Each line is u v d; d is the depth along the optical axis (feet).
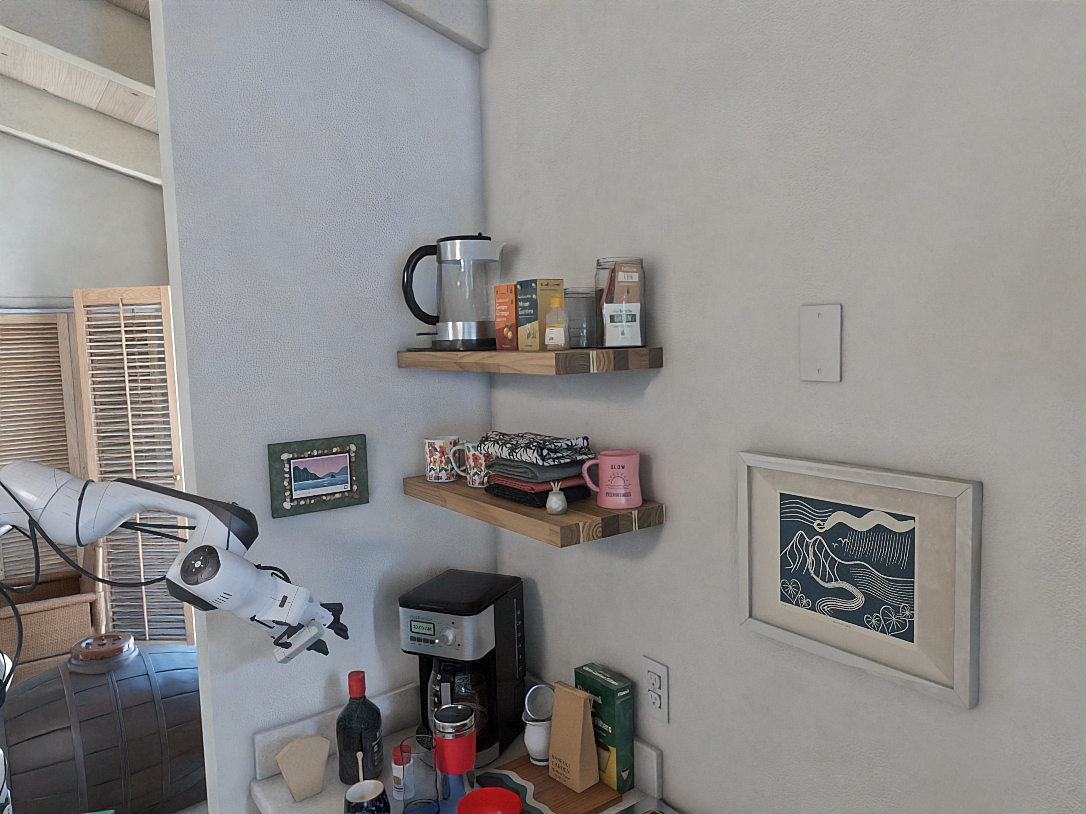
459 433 6.278
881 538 3.613
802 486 3.946
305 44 5.393
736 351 4.305
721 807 4.668
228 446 5.241
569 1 5.229
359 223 5.691
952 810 3.507
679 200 4.562
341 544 5.745
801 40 3.825
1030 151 3.043
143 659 9.961
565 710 5.200
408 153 5.886
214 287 5.134
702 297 4.476
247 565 4.272
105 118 11.512
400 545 6.026
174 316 5.280
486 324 5.621
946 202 3.320
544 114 5.549
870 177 3.589
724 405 4.406
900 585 3.555
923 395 3.466
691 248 4.515
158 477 15.224
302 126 5.411
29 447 14.018
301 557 5.575
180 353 5.215
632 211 4.892
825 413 3.879
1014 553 3.207
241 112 5.172
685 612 4.787
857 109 3.615
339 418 5.683
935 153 3.341
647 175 4.760
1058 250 2.991
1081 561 3.010
